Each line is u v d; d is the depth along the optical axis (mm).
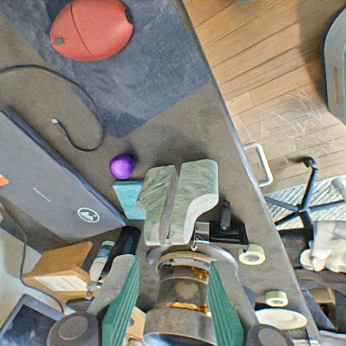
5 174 417
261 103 981
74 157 388
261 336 67
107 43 230
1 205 521
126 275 96
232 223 431
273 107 980
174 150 344
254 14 782
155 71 270
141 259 593
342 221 792
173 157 354
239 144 323
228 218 368
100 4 211
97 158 381
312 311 1562
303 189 1243
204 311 407
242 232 407
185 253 482
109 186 423
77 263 522
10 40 277
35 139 359
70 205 448
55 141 372
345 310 1488
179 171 371
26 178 415
